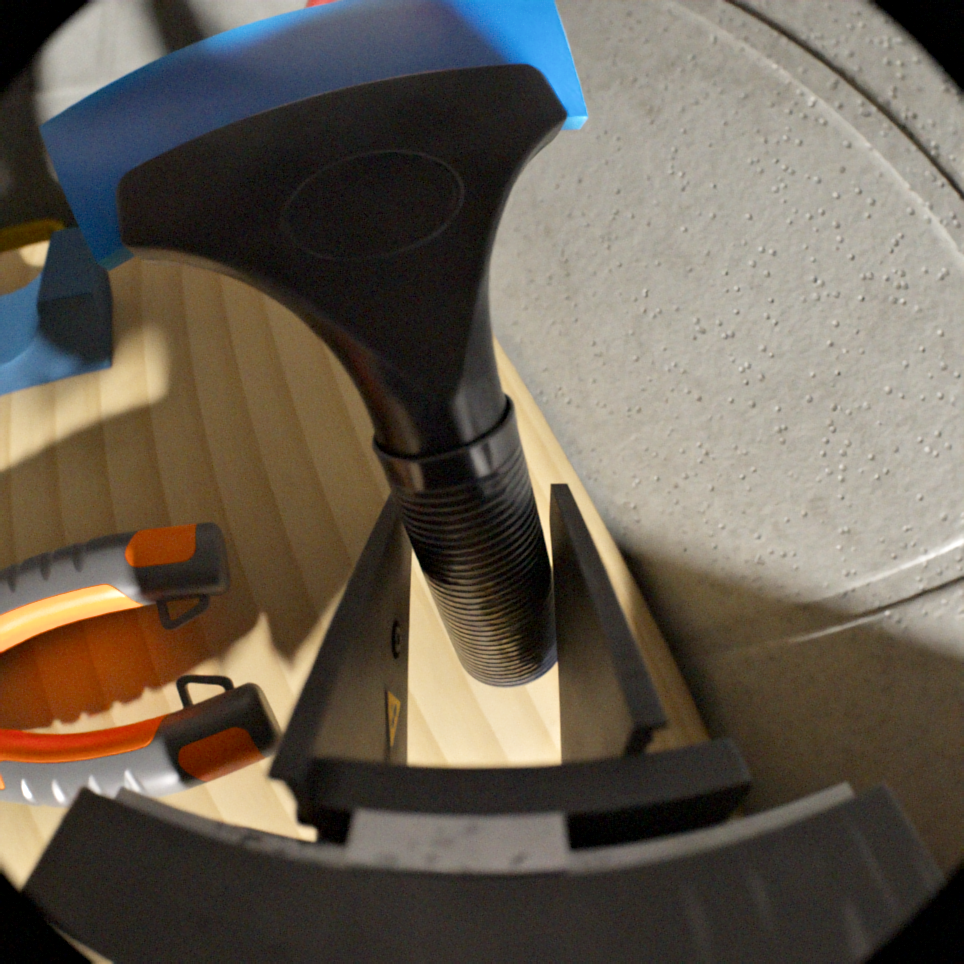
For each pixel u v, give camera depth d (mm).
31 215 314
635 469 192
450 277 66
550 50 71
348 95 59
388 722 72
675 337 158
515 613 96
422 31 64
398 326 65
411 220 64
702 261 139
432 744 124
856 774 122
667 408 171
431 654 139
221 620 111
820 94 80
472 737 131
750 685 165
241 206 58
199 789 86
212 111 57
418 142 63
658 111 126
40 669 75
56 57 172
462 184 66
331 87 62
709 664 182
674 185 135
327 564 135
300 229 60
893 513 107
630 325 173
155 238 54
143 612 99
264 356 155
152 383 127
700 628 183
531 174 183
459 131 65
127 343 127
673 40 105
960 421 82
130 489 111
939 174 62
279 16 56
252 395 146
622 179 150
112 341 124
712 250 134
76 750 59
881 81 60
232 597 116
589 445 209
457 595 92
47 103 211
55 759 54
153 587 84
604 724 53
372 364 66
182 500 119
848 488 119
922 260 78
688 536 178
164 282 144
